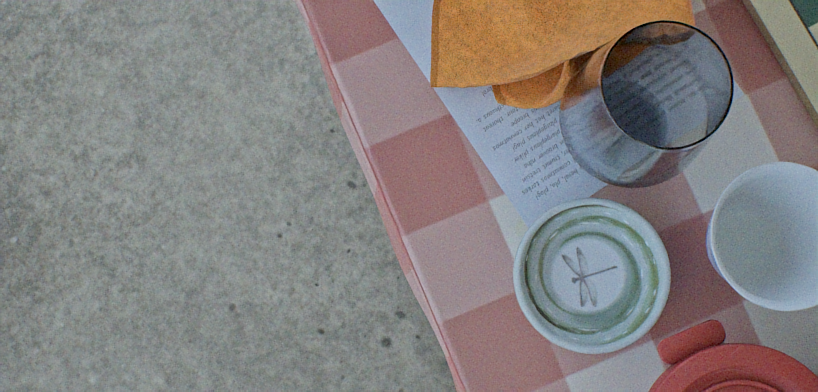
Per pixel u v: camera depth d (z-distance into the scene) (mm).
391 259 1305
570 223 542
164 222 1323
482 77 548
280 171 1326
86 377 1300
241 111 1339
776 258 535
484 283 551
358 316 1297
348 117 576
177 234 1320
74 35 1363
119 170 1335
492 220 555
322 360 1291
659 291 526
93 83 1353
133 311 1309
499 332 547
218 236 1318
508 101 557
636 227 533
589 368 542
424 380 1282
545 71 561
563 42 536
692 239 550
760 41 563
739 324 542
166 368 1297
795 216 522
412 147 563
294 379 1289
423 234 556
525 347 545
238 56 1349
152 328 1305
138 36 1359
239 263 1312
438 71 560
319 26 575
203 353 1298
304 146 1329
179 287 1311
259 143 1332
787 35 551
